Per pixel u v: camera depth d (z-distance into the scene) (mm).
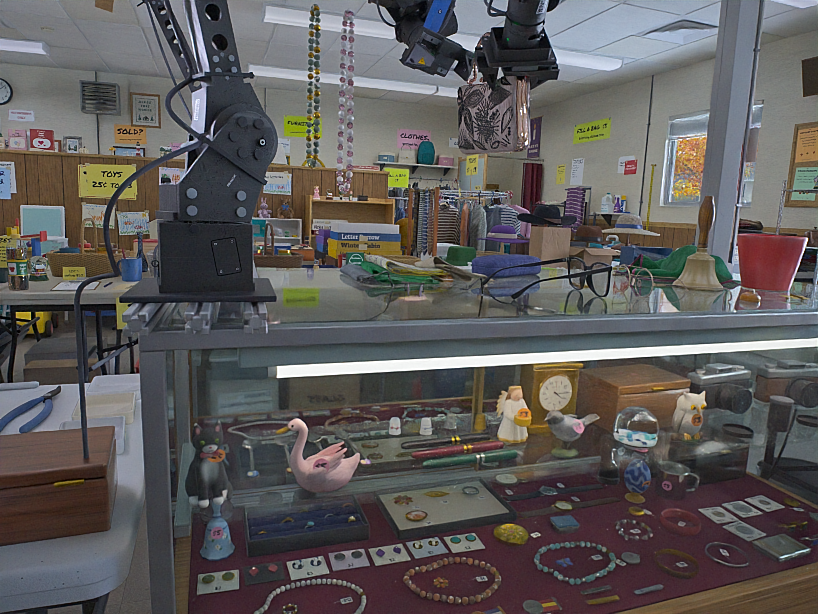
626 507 1103
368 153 8817
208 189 541
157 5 1015
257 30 5468
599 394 905
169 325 2199
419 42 1071
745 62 1357
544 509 1079
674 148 6358
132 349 3498
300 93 8342
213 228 546
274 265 2731
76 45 6187
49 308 2097
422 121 9010
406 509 1048
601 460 1207
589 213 7719
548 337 690
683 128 6159
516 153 9538
